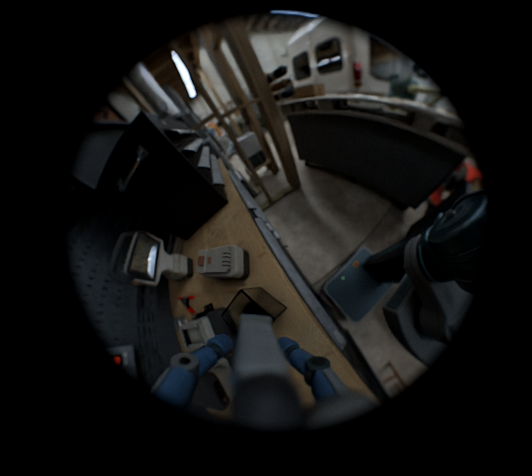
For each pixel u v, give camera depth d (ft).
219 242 1.059
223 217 1.211
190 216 1.096
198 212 1.131
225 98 7.119
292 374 0.319
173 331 0.629
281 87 1.622
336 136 2.867
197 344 0.383
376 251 2.793
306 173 5.472
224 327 0.536
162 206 0.798
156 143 0.433
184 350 0.519
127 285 0.479
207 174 1.113
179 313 0.787
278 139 3.037
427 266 0.268
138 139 0.313
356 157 2.980
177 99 1.791
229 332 0.513
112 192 0.339
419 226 1.586
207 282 0.884
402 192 2.311
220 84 5.527
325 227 3.885
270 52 3.830
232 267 0.677
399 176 2.080
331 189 4.531
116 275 0.288
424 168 1.210
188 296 0.869
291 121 3.447
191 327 0.461
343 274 2.317
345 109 2.132
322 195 4.544
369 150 2.374
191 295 0.865
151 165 0.509
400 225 2.695
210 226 1.228
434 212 1.108
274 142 3.600
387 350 1.028
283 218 4.651
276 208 5.009
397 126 1.090
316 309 0.838
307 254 3.671
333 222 3.858
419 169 1.360
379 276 1.672
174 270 0.779
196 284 0.912
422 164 1.205
